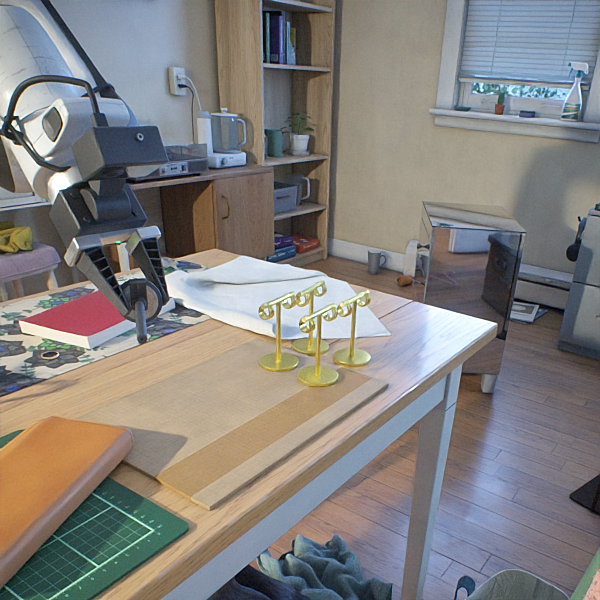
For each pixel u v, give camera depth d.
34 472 0.487
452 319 0.936
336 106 3.585
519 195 3.183
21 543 0.424
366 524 1.633
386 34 3.255
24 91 0.563
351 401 0.675
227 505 0.511
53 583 0.421
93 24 2.521
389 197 3.616
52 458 0.505
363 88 3.446
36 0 0.686
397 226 3.660
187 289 0.939
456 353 0.822
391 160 3.518
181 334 0.825
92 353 0.754
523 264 3.301
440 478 1.051
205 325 0.858
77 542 0.458
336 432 0.624
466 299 2.160
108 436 0.541
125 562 0.443
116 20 2.598
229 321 0.861
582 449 2.033
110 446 0.529
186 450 0.572
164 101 2.917
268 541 0.631
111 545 0.457
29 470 0.489
